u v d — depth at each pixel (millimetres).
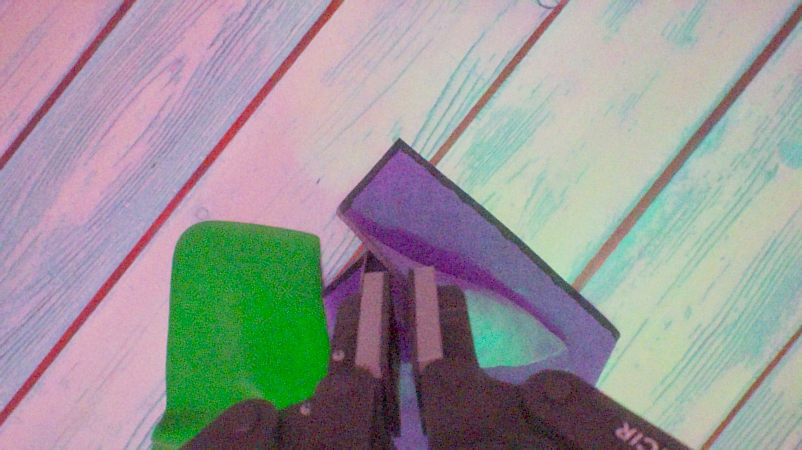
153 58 321
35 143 325
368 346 120
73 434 312
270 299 299
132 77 322
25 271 321
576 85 299
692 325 286
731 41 293
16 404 316
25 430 315
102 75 324
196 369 302
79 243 319
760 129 289
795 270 283
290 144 311
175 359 308
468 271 295
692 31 295
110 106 322
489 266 295
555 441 96
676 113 293
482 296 216
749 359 282
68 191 321
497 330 203
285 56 314
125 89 322
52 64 327
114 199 318
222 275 308
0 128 327
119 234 317
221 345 302
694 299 287
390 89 308
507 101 301
